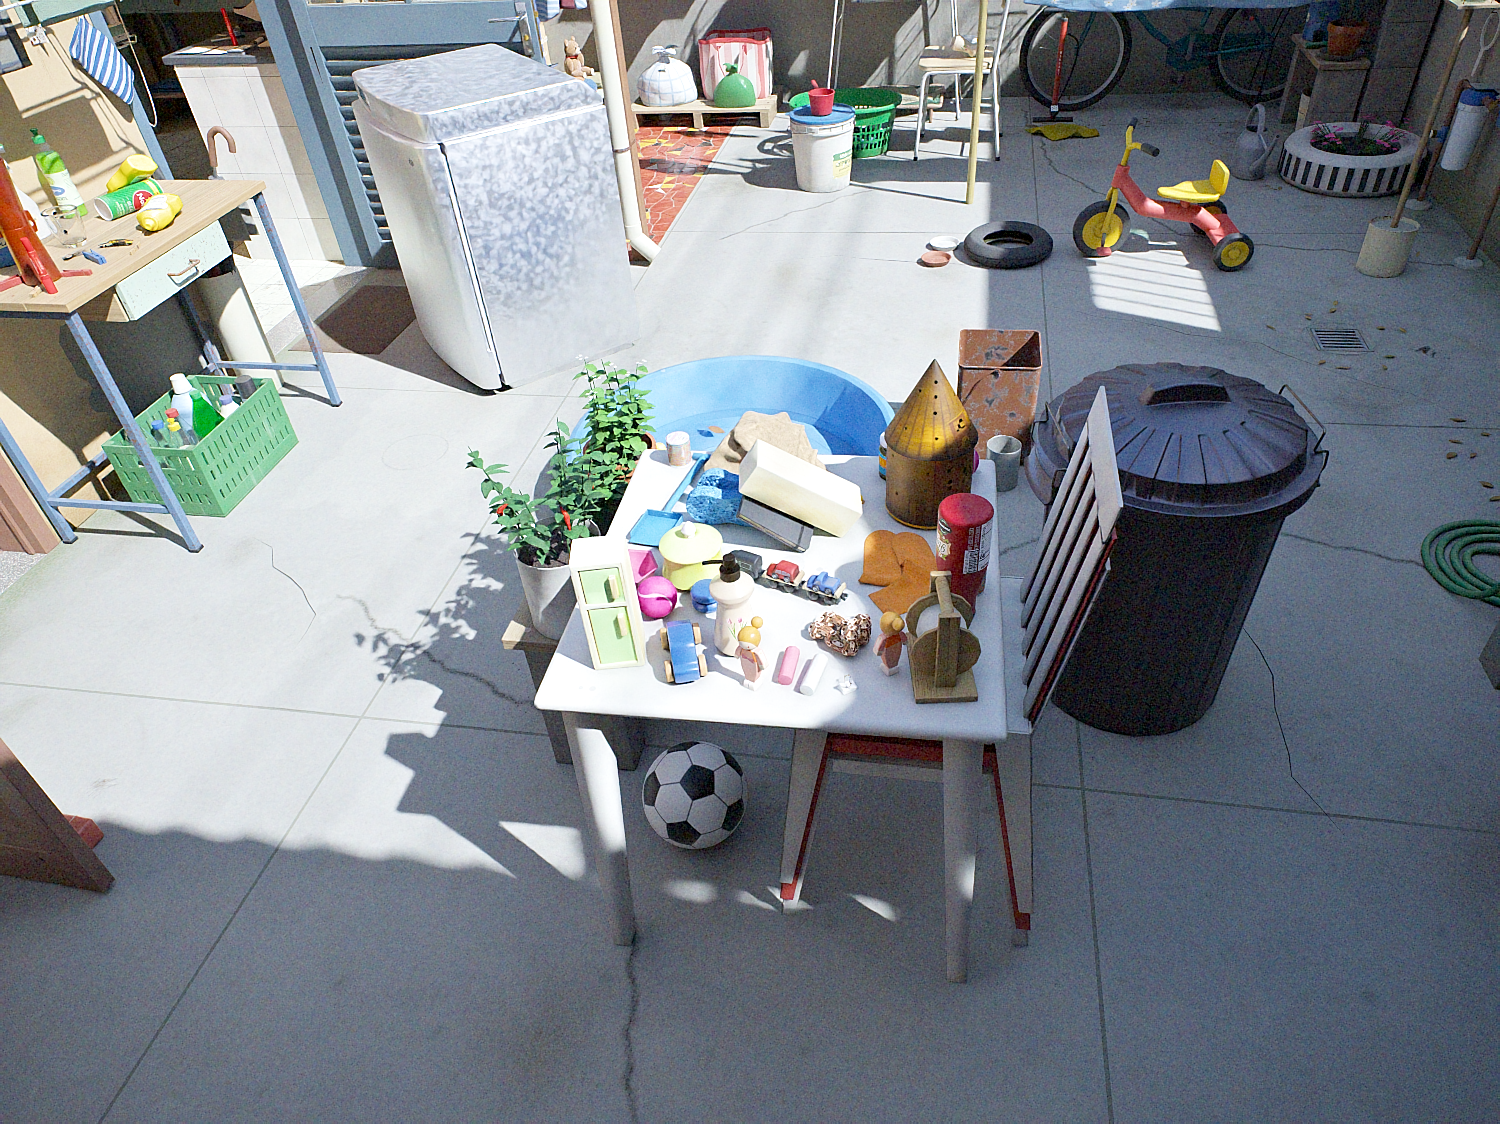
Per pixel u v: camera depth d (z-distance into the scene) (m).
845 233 4.670
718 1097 1.734
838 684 1.503
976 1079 1.732
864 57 6.158
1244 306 3.854
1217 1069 1.721
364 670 2.609
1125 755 2.243
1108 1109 1.684
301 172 4.540
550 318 3.630
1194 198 4.032
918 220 4.736
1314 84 4.936
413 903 2.067
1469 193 4.228
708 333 3.973
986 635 1.564
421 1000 1.904
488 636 2.680
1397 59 4.747
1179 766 2.212
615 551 1.445
